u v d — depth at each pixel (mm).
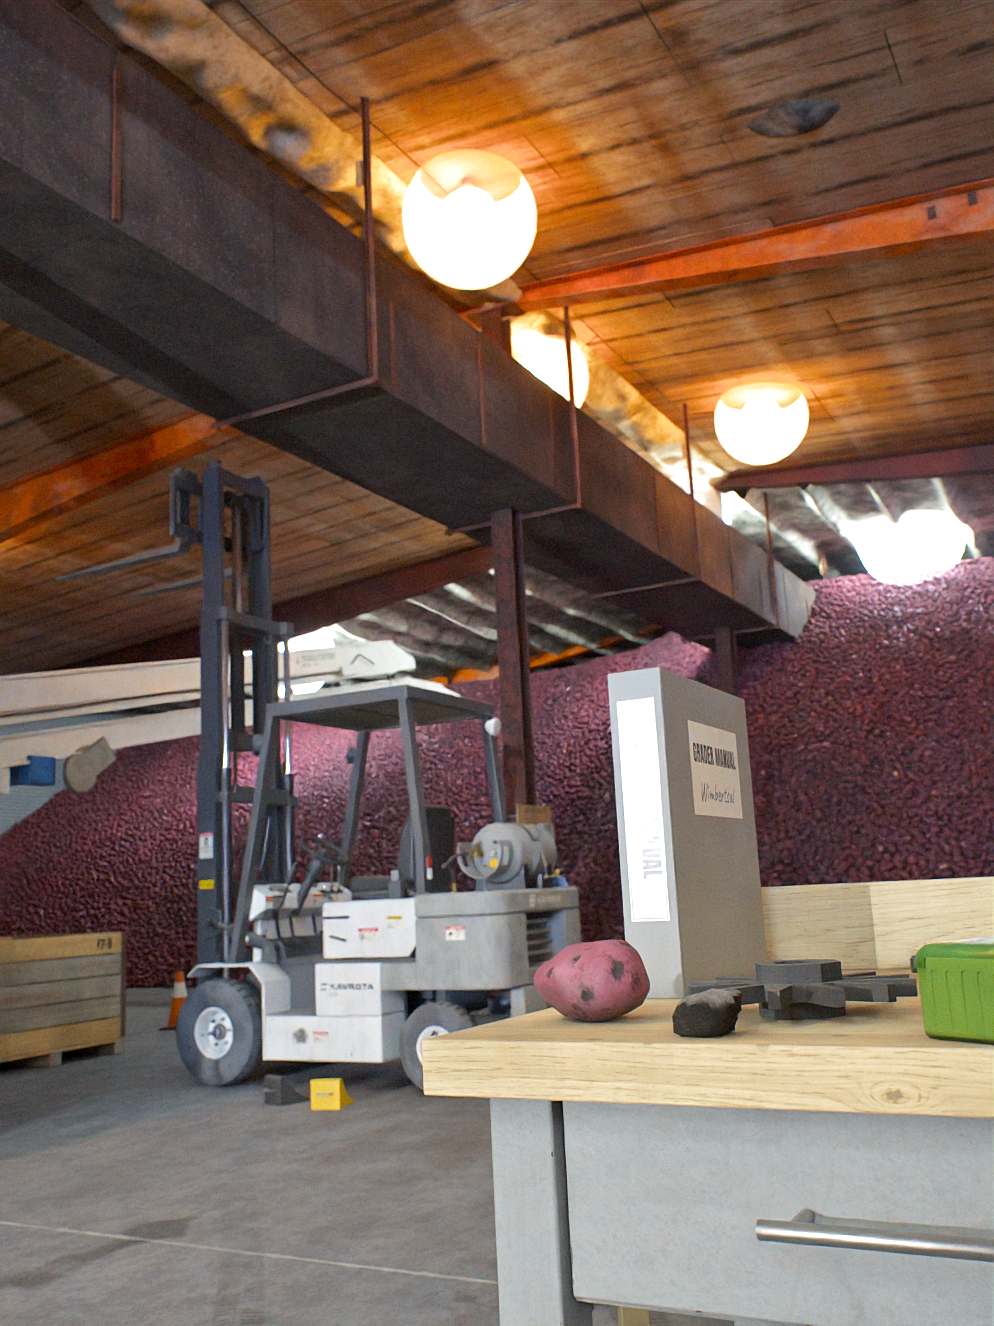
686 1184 788
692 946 1085
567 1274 830
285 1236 3659
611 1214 810
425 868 6283
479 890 6539
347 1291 3119
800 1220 727
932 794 12094
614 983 884
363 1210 3917
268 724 6895
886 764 12805
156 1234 3753
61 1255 3575
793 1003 859
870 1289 727
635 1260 797
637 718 1108
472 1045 832
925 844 11358
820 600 17907
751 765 13629
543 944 6683
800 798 12688
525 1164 844
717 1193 778
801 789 12787
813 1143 754
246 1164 4693
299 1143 5047
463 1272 3227
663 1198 794
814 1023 832
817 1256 744
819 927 1299
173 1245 3622
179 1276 3316
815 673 15506
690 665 17179
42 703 11325
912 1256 718
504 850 6396
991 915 1220
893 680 14707
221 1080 6660
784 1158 761
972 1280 701
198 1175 4543
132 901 17770
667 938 1065
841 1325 732
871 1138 738
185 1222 3878
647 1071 770
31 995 7877
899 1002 937
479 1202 3945
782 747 13916
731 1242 770
